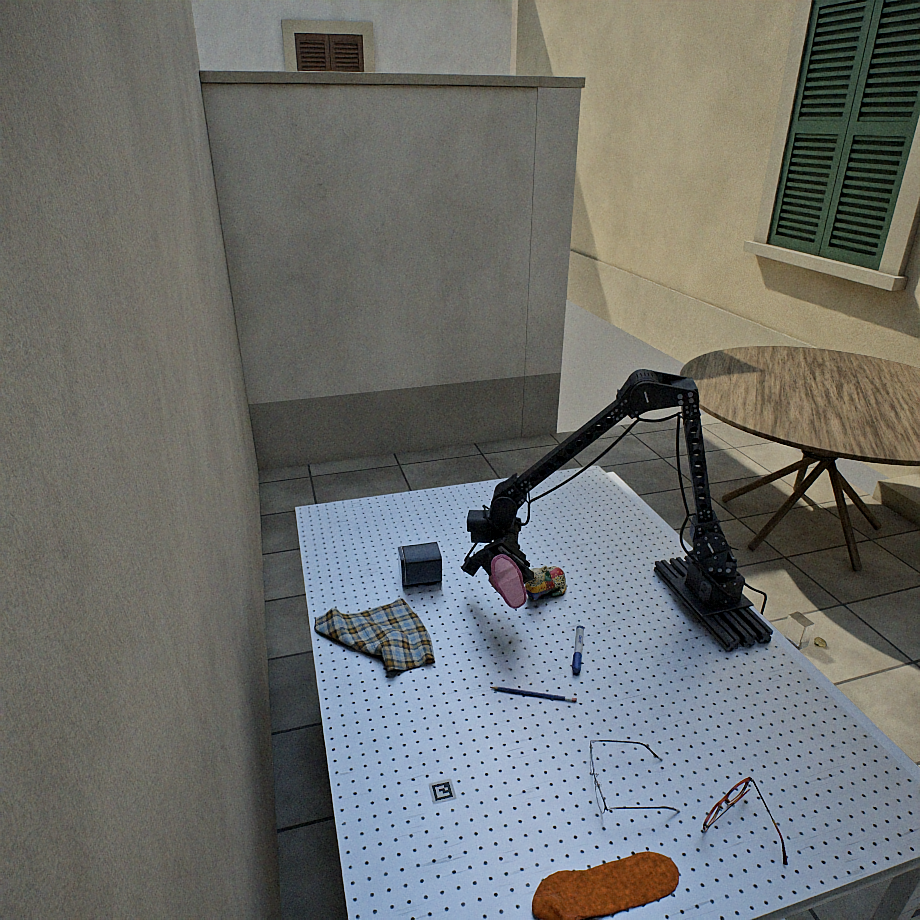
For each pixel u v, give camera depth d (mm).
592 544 1799
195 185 2053
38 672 416
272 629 2658
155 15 1511
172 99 1674
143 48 1251
